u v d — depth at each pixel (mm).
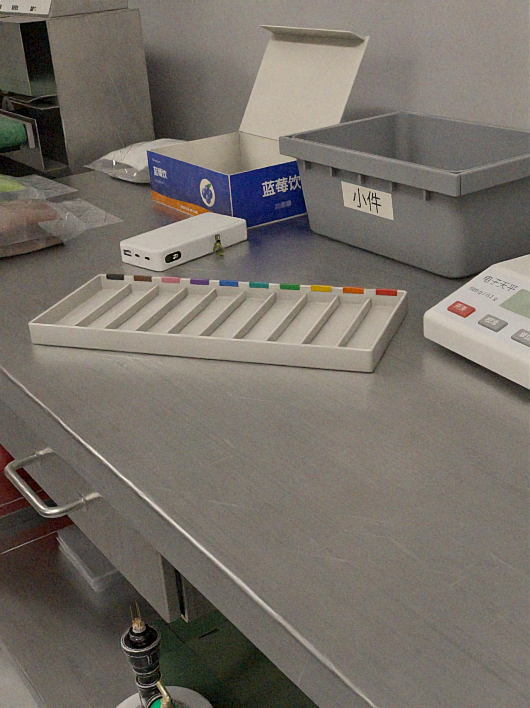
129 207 1359
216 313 948
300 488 651
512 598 532
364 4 1381
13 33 1542
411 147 1232
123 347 883
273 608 539
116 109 1650
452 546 579
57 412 783
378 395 769
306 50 1335
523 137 1078
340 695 493
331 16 1450
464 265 988
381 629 516
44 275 1108
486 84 1234
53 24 1544
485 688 472
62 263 1144
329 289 942
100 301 1003
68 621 1464
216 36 1731
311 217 1167
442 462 669
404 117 1228
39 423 814
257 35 1624
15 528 2067
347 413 745
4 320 984
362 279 1019
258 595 550
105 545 860
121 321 938
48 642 1423
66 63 1575
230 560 583
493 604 529
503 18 1180
